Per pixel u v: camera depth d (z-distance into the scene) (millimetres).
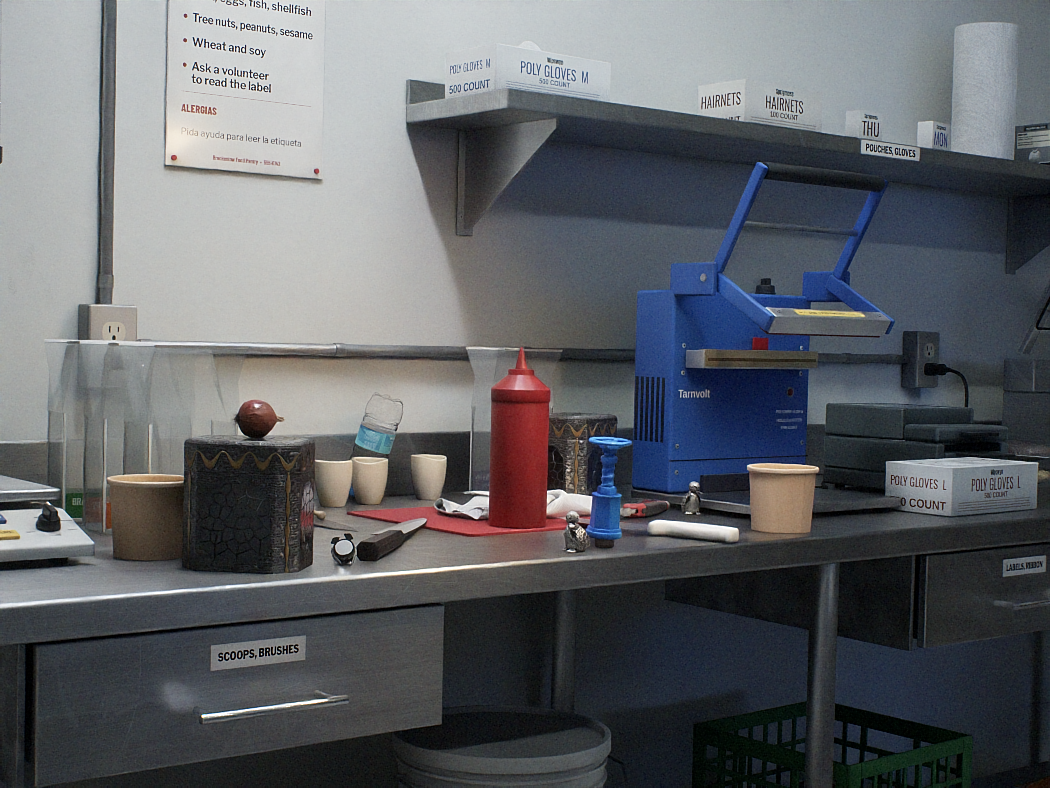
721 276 2403
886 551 2257
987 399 3527
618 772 2909
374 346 2529
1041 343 3640
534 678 2780
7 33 2171
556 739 2269
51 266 2223
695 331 2491
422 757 2172
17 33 2179
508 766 2131
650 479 2503
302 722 1703
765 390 2592
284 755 2483
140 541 1783
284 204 2441
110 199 2249
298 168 2447
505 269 2703
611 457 1983
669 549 2004
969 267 3468
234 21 2370
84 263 2251
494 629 2722
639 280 2888
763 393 2589
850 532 2218
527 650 2768
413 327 2594
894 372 3331
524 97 2372
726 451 2544
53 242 2223
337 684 1728
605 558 1938
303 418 2477
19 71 2183
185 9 2322
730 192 3018
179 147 2326
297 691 1698
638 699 2931
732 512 2439
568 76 2509
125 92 2277
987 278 3508
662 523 2121
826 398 3207
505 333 2709
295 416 2469
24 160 2193
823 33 3154
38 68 2199
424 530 2122
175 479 1864
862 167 3032
